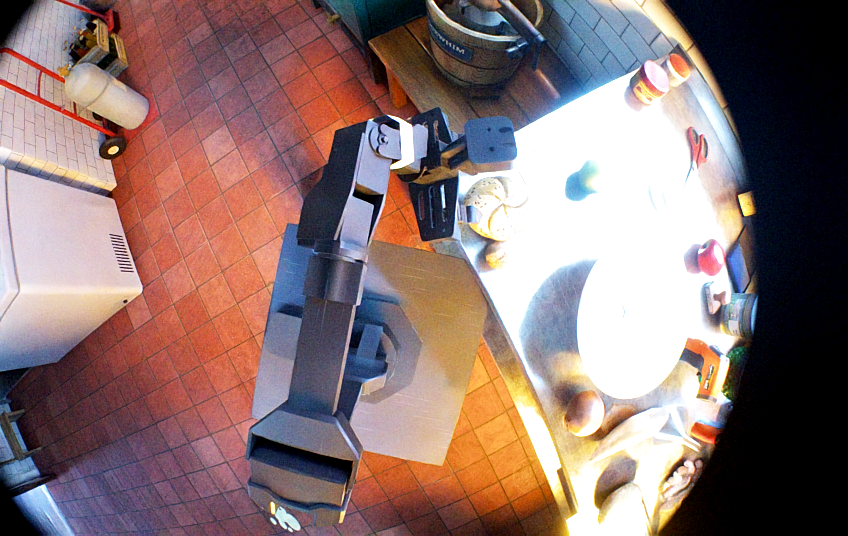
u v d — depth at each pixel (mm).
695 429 426
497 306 543
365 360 590
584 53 821
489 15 747
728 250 448
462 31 711
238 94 1633
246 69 1637
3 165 992
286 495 302
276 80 1605
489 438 1361
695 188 474
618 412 488
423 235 400
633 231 504
